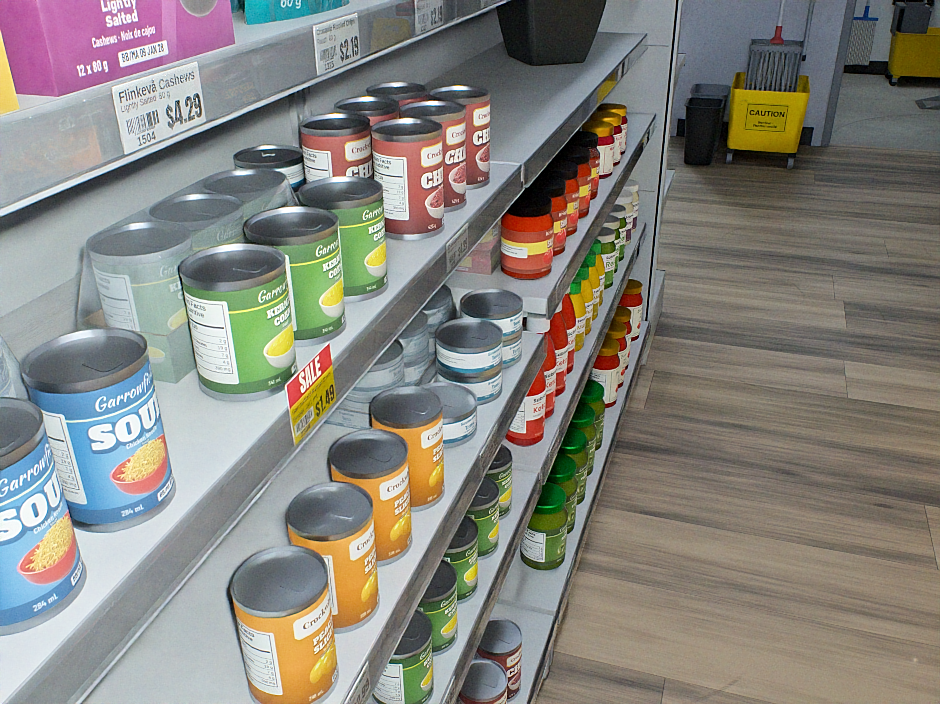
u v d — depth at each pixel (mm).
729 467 2177
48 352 503
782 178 4293
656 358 2678
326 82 1319
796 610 1748
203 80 482
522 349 1245
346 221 756
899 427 2331
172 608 803
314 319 710
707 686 1585
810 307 2991
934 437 2288
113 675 735
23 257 806
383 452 829
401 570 845
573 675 1609
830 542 1927
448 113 974
